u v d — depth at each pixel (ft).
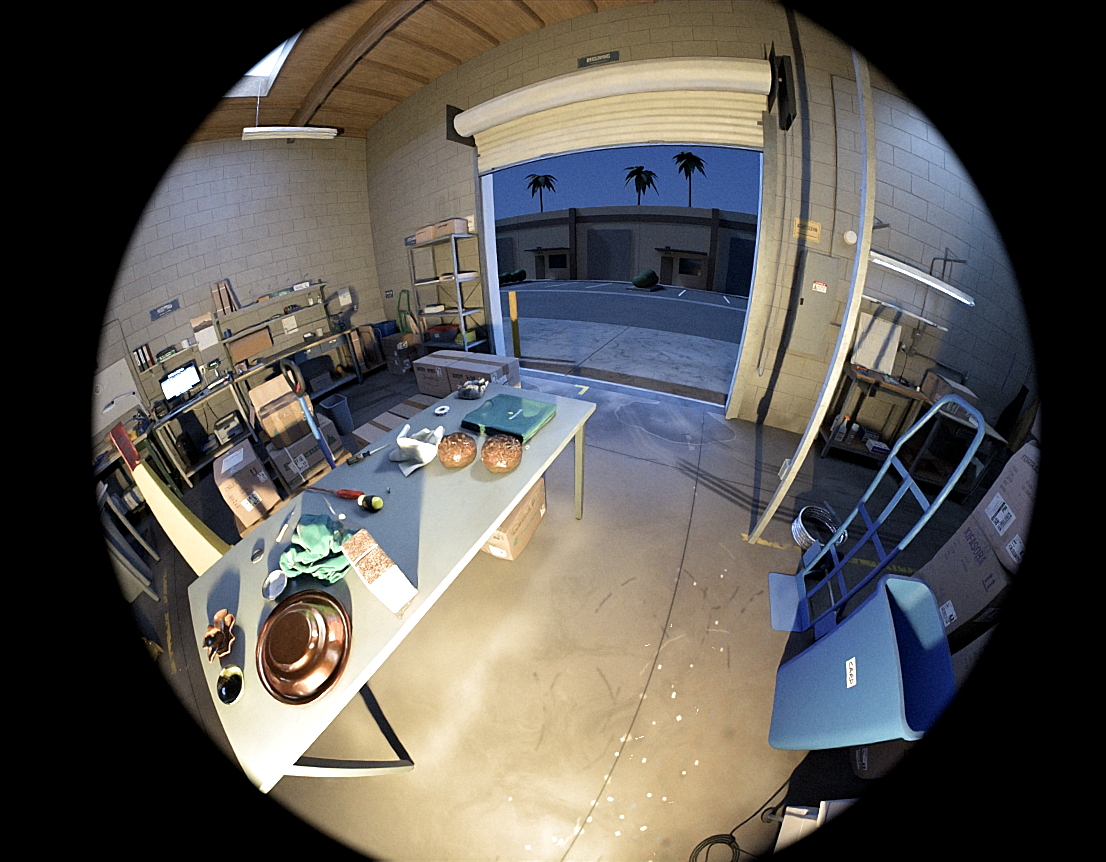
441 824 1.119
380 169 9.626
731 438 7.963
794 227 5.309
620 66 3.819
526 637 3.610
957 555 1.426
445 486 2.833
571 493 6.314
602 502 6.055
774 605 3.585
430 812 1.233
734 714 2.292
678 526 5.373
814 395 7.251
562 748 2.208
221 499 5.133
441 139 7.855
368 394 11.403
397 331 14.974
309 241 9.095
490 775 1.829
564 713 2.630
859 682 1.141
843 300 5.521
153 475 1.774
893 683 0.761
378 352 13.629
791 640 2.994
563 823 1.313
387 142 8.613
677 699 2.661
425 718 2.374
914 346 4.661
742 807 1.119
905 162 2.299
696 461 7.119
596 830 1.216
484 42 4.492
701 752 1.946
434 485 2.841
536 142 6.798
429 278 11.940
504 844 1.013
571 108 5.700
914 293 4.045
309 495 2.567
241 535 3.950
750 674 2.734
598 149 6.302
